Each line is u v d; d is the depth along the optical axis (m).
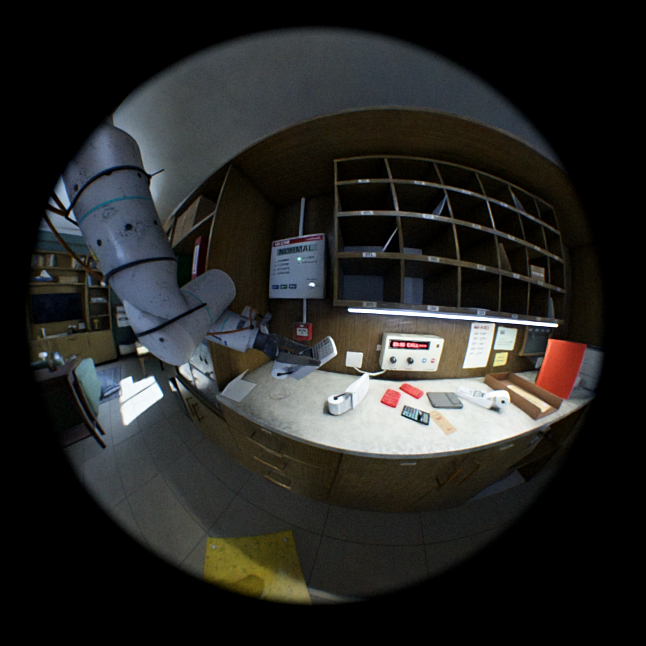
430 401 0.374
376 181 0.311
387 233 0.433
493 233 0.195
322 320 0.692
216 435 0.543
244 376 0.592
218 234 0.394
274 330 0.791
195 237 0.490
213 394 0.496
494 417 0.175
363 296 0.614
